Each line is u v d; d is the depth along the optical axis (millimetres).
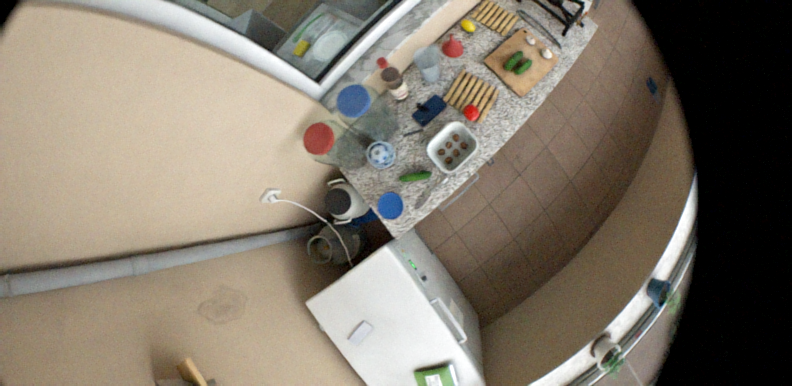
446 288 1227
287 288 1320
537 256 1191
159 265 775
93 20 147
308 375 970
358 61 744
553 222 1117
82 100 246
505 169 1310
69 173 320
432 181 842
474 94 706
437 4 554
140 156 473
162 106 416
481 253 1434
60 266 437
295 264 1518
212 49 395
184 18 312
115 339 499
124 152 425
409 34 633
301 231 1654
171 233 825
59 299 389
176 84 398
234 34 425
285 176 1054
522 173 1240
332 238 1492
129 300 640
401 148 896
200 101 481
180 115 473
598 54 587
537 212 1190
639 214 424
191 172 657
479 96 697
